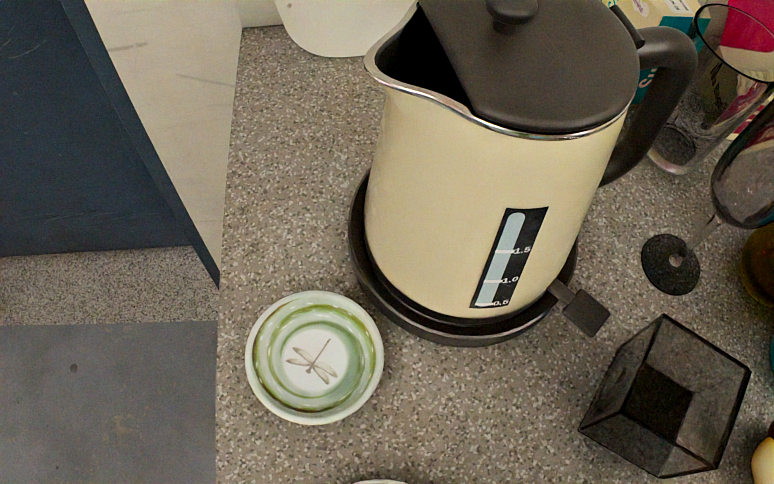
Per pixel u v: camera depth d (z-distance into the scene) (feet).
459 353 1.337
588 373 1.317
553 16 0.823
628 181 1.570
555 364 1.327
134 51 1.868
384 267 1.276
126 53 1.870
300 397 1.251
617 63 0.795
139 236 4.509
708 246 1.481
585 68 0.780
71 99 2.950
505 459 1.225
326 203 1.511
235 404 1.270
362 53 1.752
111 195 3.912
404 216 1.067
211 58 1.954
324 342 1.314
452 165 0.872
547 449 1.235
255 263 1.430
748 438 1.234
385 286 1.360
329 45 1.714
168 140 2.363
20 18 2.352
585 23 0.824
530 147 0.787
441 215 0.982
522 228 0.953
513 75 0.767
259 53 1.760
